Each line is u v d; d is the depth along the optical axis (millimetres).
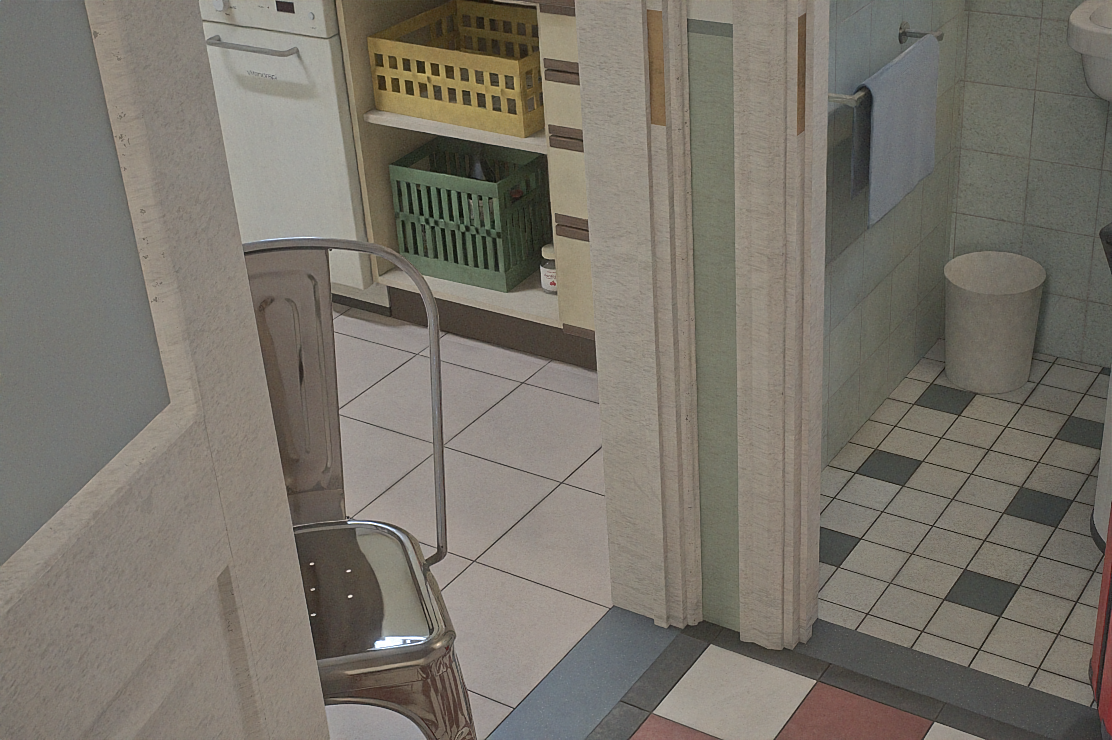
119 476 1323
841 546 2901
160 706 1417
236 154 3774
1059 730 2444
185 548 1424
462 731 2103
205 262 1408
